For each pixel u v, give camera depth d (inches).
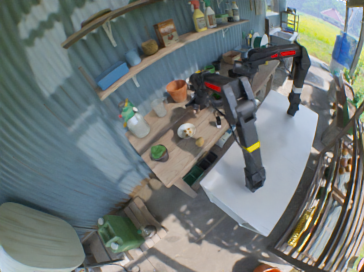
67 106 22.33
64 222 27.07
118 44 23.05
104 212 49.17
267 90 52.58
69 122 24.38
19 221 10.04
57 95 19.28
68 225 27.74
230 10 28.85
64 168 27.71
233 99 12.52
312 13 1017.77
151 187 59.10
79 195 34.97
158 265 37.52
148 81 34.47
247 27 47.98
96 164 35.76
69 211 33.51
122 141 38.56
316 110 54.31
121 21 19.64
